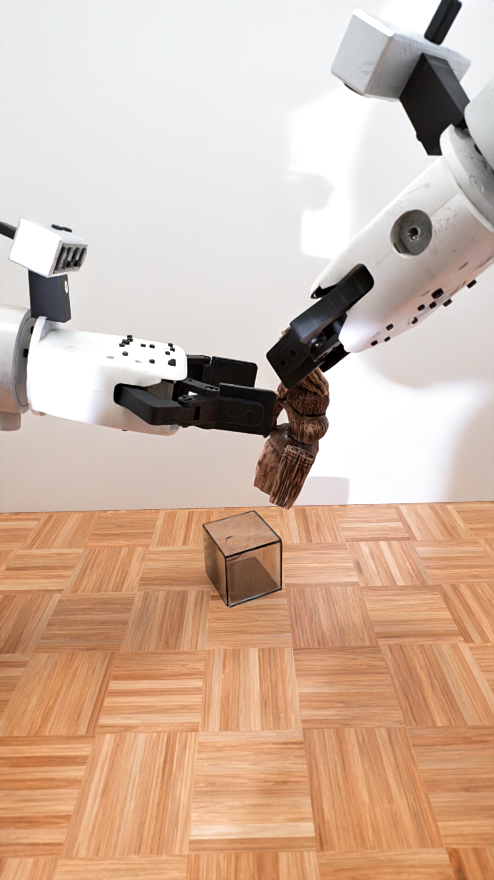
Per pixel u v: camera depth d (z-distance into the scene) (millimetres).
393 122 594
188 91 579
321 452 772
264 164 611
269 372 718
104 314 683
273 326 691
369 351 707
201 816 387
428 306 279
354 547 704
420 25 556
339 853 362
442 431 759
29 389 322
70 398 316
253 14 551
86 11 548
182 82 576
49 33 556
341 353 364
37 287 322
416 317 298
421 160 610
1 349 313
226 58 567
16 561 691
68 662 528
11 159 606
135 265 657
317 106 587
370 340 278
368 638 549
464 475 790
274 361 346
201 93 580
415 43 225
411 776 411
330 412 745
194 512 799
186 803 396
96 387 314
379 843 368
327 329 365
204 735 449
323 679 501
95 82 575
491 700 475
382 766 419
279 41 561
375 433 759
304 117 591
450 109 235
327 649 536
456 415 748
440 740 439
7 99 581
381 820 382
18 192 621
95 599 617
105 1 545
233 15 551
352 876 349
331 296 268
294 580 641
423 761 423
